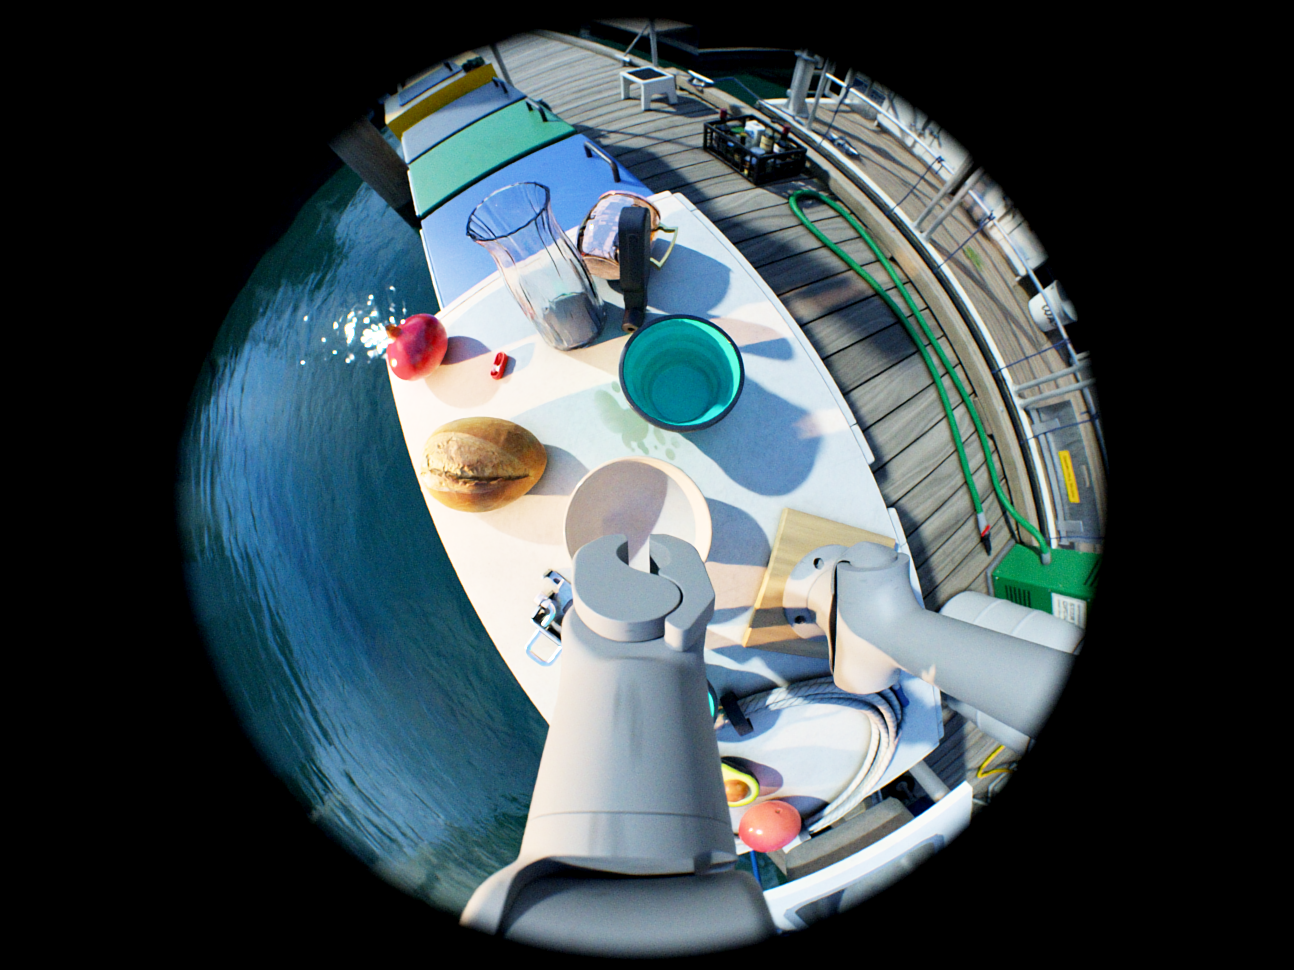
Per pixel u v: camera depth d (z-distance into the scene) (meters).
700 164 1.197
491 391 0.393
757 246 1.161
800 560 0.341
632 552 0.361
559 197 0.525
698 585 0.161
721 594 0.362
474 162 0.560
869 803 0.662
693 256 0.375
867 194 1.155
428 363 0.354
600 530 0.356
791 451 0.359
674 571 0.175
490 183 0.547
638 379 0.336
